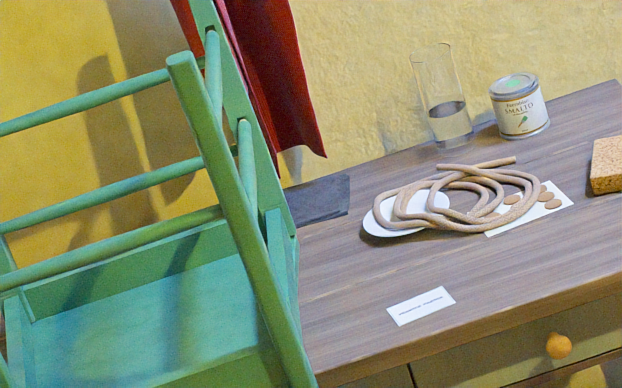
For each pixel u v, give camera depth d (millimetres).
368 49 2345
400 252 2109
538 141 2278
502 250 2032
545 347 1947
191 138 2366
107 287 2195
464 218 2094
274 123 2368
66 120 2329
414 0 2324
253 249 1768
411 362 1958
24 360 2010
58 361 2079
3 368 1807
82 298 2197
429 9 2332
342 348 1938
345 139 2398
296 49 2251
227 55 2101
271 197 2167
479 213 2112
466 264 2028
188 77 1653
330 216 2257
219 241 2189
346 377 1916
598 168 2087
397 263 2085
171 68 1645
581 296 1912
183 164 2153
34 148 2340
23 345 2050
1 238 2159
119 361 2030
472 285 1978
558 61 2392
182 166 2152
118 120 2339
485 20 2350
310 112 2303
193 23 2167
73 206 2153
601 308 1962
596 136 2237
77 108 2110
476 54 2370
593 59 2398
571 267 1945
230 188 1729
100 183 2376
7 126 2110
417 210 2188
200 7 2078
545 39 2375
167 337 2048
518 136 2299
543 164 2210
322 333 1984
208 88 1873
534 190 2120
